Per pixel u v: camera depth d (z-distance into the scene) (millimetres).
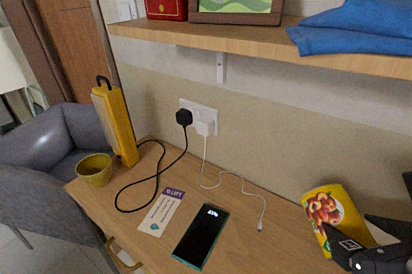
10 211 1134
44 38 1413
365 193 484
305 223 561
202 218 575
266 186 658
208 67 579
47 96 1530
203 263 485
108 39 782
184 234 541
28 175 987
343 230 336
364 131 426
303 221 566
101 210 621
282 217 578
